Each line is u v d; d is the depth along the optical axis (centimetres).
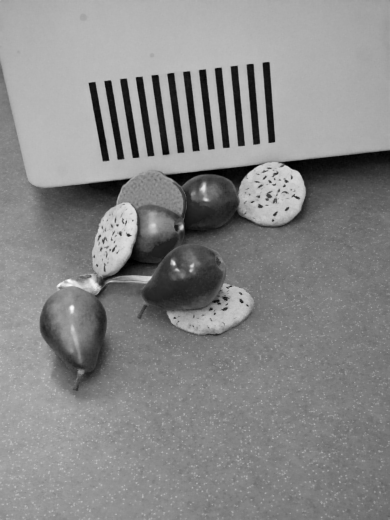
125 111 108.9
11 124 142.8
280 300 96.3
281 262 102.2
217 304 94.9
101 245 103.6
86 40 104.4
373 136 111.2
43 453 81.3
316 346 89.4
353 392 83.3
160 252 101.7
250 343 90.9
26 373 91.0
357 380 84.6
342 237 105.1
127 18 103.1
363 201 111.2
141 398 85.9
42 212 118.1
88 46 104.7
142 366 89.8
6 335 96.7
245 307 94.4
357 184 114.8
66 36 104.1
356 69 106.7
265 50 105.3
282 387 85.0
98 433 82.6
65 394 87.7
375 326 90.9
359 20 103.6
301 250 103.8
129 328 95.2
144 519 73.7
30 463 80.5
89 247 109.6
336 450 77.6
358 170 117.8
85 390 87.8
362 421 80.1
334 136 111.1
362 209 109.7
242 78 107.0
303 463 76.8
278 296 97.0
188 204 106.3
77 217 116.0
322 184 115.9
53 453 81.2
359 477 74.8
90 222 114.5
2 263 108.8
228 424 81.7
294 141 111.3
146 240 100.9
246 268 102.0
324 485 74.5
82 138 110.7
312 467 76.3
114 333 94.8
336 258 101.7
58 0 101.9
